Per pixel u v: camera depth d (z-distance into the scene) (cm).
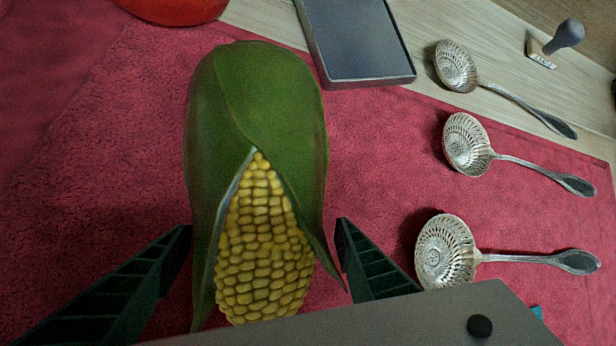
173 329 14.2
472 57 31.2
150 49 17.7
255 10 22.3
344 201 20.4
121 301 9.2
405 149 24.3
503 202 27.7
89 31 16.5
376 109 24.2
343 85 22.4
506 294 9.0
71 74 15.5
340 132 22.0
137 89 16.7
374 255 14.0
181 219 15.8
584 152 38.4
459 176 26.2
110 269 13.9
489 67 34.6
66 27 16.1
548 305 26.1
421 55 29.6
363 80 22.9
